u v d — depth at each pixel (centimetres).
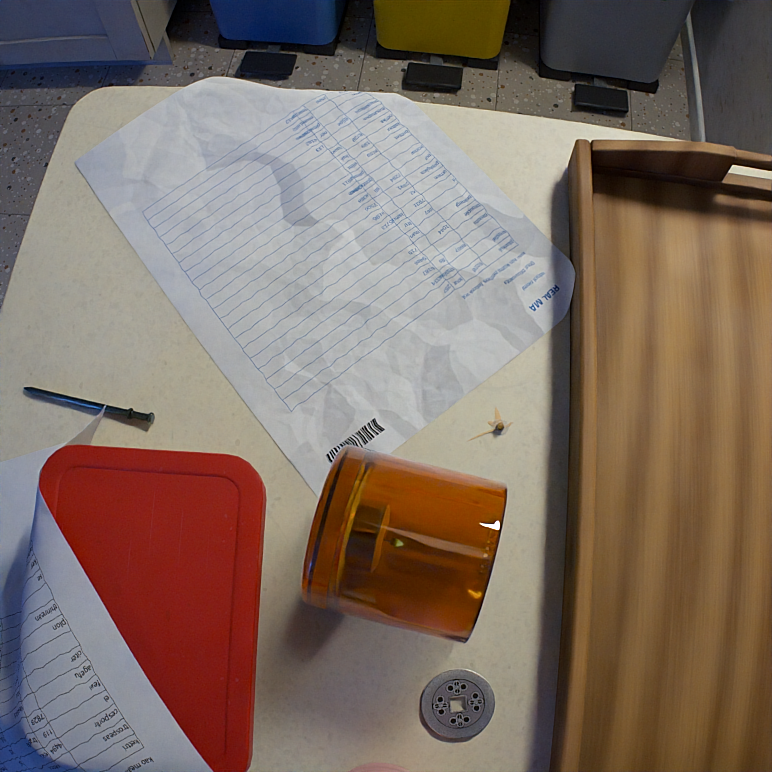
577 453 44.4
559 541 45.7
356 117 54.7
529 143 54.1
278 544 45.9
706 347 48.4
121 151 54.4
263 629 44.3
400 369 49.0
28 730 35.9
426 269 51.1
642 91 144.9
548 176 53.2
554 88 145.4
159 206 52.9
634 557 44.5
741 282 49.8
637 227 51.1
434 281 50.8
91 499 40.1
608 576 44.2
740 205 51.6
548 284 50.6
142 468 40.4
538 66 147.2
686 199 51.8
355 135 54.3
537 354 49.3
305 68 147.5
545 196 52.7
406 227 52.0
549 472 47.0
